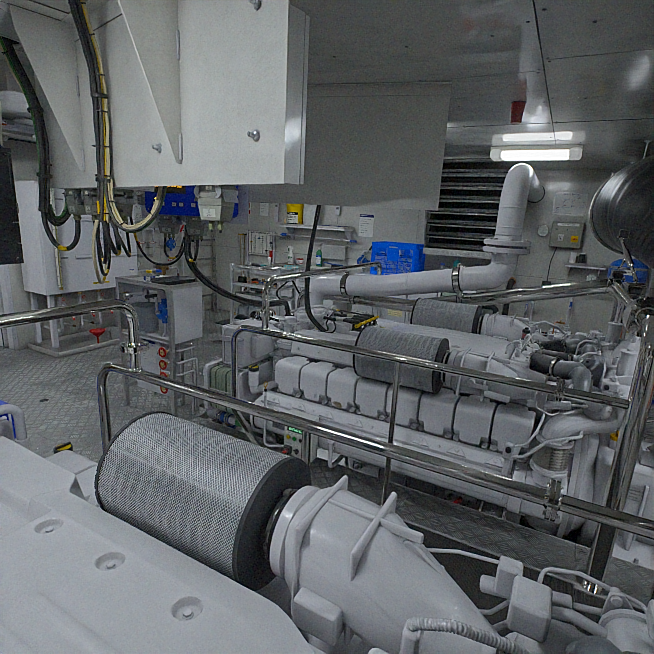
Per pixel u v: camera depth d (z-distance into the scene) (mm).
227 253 6961
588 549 2192
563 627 954
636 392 1727
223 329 3081
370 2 1359
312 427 1417
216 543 961
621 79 1896
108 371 1895
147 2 1134
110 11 1429
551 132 2983
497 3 1320
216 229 6971
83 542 976
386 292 3783
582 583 1965
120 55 1437
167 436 1159
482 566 2051
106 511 1183
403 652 693
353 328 3092
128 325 1756
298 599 888
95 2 1440
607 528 1871
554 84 2013
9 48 1819
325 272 3096
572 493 2415
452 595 857
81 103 1688
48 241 4374
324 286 4066
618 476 1812
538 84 2025
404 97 2143
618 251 3336
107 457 1148
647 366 1687
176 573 914
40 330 4786
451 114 2658
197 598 851
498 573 991
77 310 1535
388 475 2375
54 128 1907
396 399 2264
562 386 1848
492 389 2265
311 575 898
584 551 2176
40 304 4859
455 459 2354
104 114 1526
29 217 4323
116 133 1537
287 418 1463
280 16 956
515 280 4980
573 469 2433
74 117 1695
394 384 2247
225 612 824
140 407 3504
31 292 4646
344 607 866
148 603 826
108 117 1533
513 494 1143
